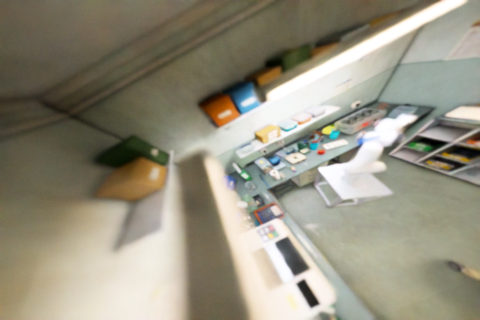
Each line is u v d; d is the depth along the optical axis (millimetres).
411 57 1230
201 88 843
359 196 1055
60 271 341
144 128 913
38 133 529
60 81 566
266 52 816
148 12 436
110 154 618
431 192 1442
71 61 470
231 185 1595
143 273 476
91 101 688
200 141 1189
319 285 627
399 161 1795
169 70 714
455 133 1271
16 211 353
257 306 93
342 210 1650
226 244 132
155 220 485
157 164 710
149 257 528
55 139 564
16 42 294
